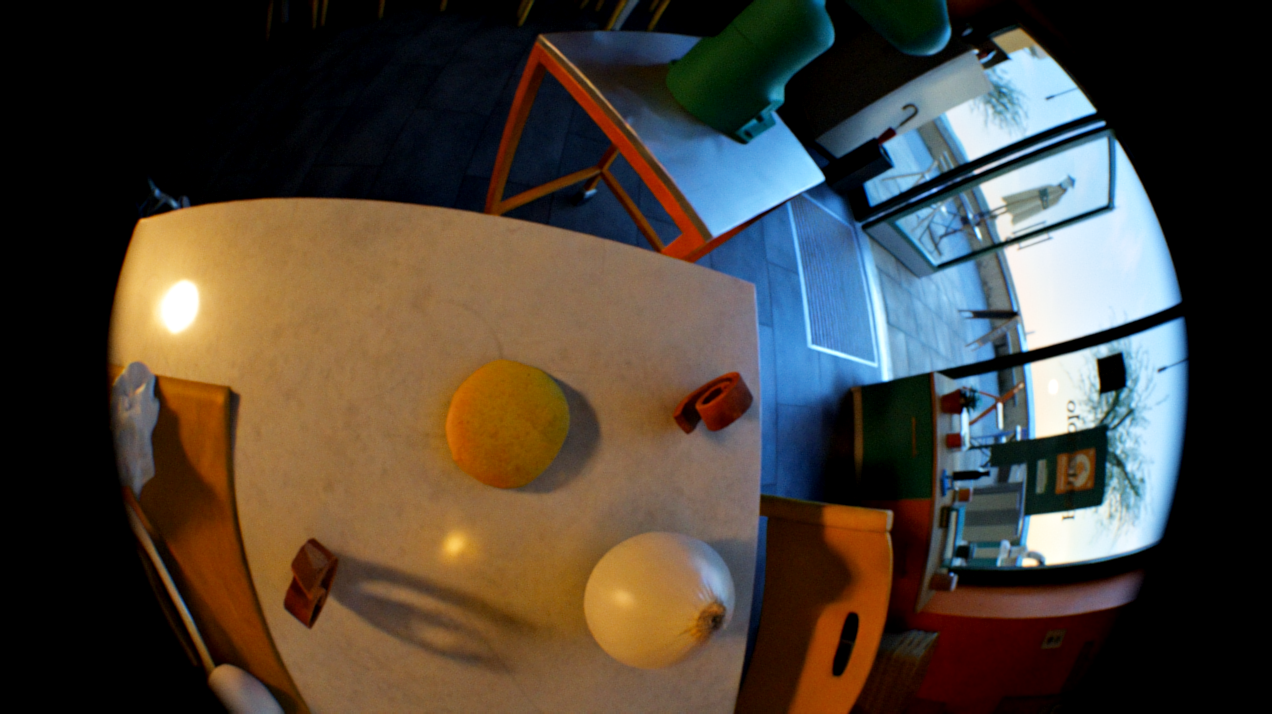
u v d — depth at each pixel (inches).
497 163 23.07
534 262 8.59
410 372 6.83
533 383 7.74
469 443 6.88
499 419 7.22
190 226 2.73
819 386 58.96
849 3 7.45
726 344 10.99
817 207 70.77
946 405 46.61
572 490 8.15
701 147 15.74
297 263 5.48
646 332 9.75
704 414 8.35
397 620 5.44
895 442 52.53
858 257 76.10
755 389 11.27
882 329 75.71
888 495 51.72
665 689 8.07
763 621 17.57
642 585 6.10
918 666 33.68
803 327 59.30
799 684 13.81
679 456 9.61
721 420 8.19
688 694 8.35
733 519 10.12
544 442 7.64
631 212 37.05
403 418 6.60
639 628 5.70
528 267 8.50
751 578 10.13
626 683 7.62
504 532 7.22
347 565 5.19
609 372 9.08
